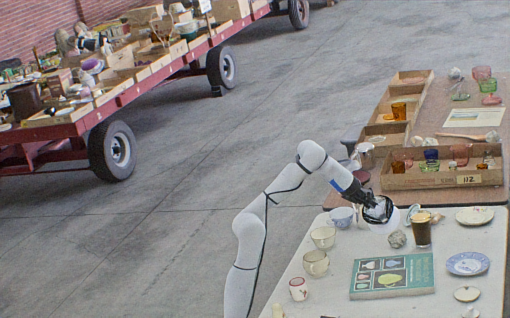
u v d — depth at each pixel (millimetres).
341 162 2286
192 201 5119
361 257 2431
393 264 2296
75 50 6328
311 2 13086
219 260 4202
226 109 7213
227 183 5315
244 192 5092
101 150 5530
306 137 5945
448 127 3444
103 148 5519
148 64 5774
